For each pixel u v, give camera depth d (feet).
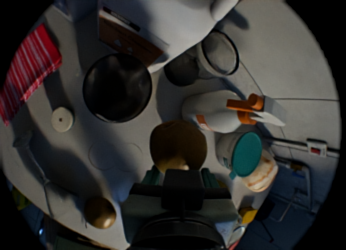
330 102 0.588
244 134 1.235
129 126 1.151
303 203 2.597
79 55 0.940
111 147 1.114
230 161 1.261
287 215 3.604
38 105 0.853
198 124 1.117
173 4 0.426
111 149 1.115
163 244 0.240
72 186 1.009
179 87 1.269
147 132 1.207
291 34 0.518
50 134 0.918
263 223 4.214
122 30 0.654
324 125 0.774
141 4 0.432
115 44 0.849
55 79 0.890
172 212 0.325
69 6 0.620
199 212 0.353
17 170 0.779
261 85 1.099
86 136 1.035
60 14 0.781
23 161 0.812
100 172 1.095
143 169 1.223
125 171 1.169
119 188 1.161
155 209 0.362
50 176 0.929
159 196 0.435
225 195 0.433
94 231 1.091
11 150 0.748
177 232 0.246
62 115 0.814
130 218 0.345
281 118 0.610
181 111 1.296
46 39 0.737
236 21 0.734
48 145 0.915
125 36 0.702
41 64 0.783
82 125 1.017
